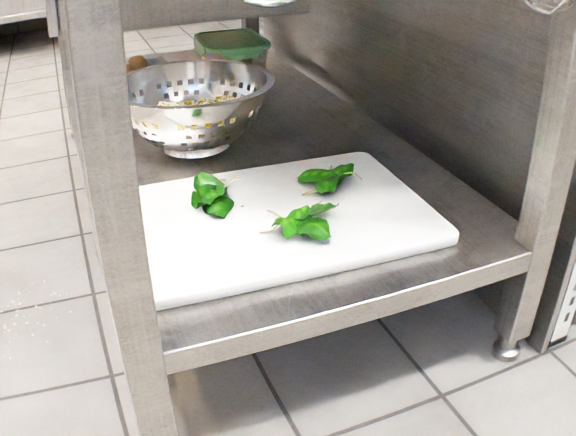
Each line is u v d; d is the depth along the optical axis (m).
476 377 0.777
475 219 0.777
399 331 0.868
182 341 0.574
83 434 0.692
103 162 0.447
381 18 1.054
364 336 0.860
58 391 0.755
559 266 0.747
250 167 0.918
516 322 0.757
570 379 0.760
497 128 0.821
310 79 1.320
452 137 0.929
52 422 0.706
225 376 0.791
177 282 0.634
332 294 0.640
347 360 0.817
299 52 1.435
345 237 0.712
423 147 1.014
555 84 0.614
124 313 0.517
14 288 0.957
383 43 1.067
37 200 1.234
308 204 0.783
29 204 1.218
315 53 1.351
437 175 0.893
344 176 0.826
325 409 0.737
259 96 0.912
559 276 0.750
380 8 1.050
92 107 0.424
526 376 0.772
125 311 0.517
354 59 1.184
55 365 0.799
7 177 1.337
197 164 0.929
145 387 0.566
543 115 0.642
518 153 0.789
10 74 2.142
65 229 1.128
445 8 0.873
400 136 1.079
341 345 0.844
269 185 0.832
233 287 0.632
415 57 0.980
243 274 0.647
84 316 0.898
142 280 0.509
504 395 0.744
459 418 0.714
